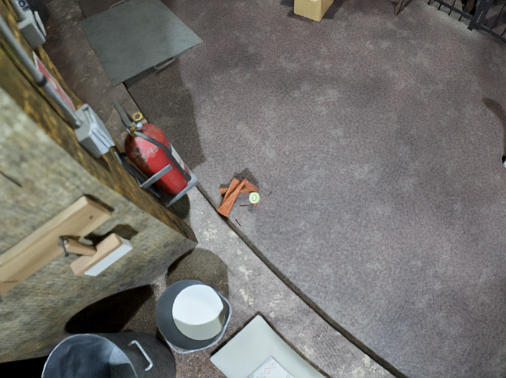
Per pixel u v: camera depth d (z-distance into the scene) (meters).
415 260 1.182
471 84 2.001
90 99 1.733
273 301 1.006
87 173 0.523
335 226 1.331
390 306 1.030
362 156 1.620
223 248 1.170
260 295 1.023
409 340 0.905
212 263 1.114
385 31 2.411
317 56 2.192
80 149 0.547
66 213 0.484
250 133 1.722
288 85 1.993
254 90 1.956
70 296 0.631
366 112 1.842
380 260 1.196
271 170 1.555
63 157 0.450
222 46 2.248
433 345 0.874
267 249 1.242
